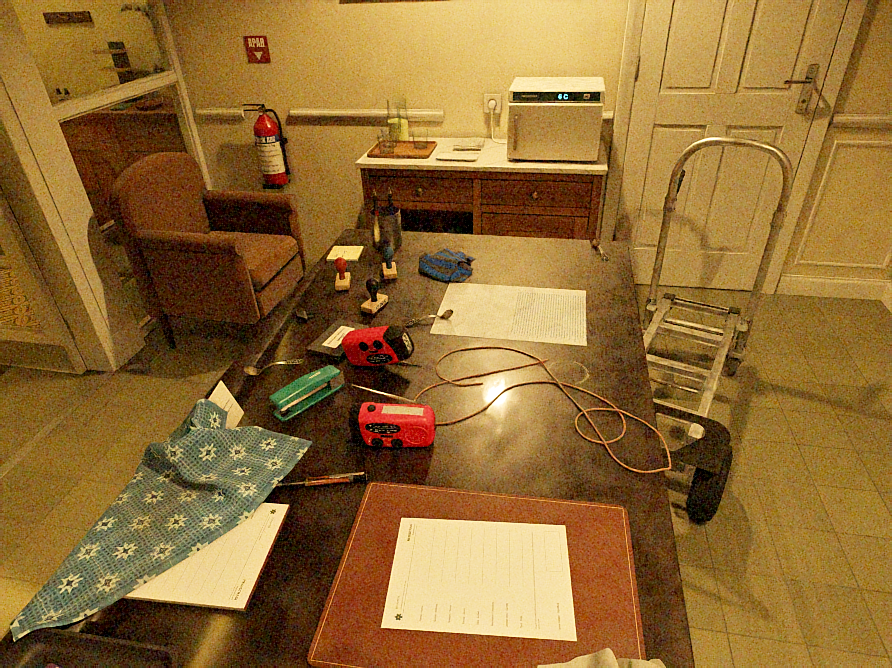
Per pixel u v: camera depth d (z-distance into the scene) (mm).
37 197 2195
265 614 644
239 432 860
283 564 697
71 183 2339
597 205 2548
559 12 2542
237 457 842
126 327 2709
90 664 601
